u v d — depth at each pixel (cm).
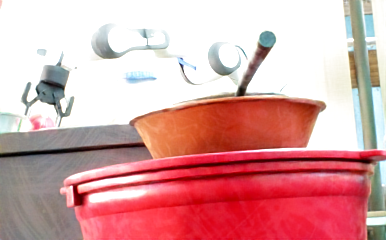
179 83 355.7
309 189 138.2
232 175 135.6
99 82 359.3
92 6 361.5
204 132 149.4
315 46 360.7
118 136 185.6
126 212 140.2
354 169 143.9
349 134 356.4
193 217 136.0
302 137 155.4
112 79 360.3
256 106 148.4
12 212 186.3
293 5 362.2
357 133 614.6
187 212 136.2
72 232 185.9
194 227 136.0
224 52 300.8
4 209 186.3
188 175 135.2
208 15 362.7
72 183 147.7
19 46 359.7
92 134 185.6
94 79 359.0
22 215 186.2
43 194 186.8
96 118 359.9
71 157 187.9
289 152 136.1
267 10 360.5
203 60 303.8
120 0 362.2
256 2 360.5
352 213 144.9
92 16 361.0
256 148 150.3
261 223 136.0
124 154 188.1
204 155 134.6
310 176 138.5
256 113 148.7
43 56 277.1
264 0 360.6
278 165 136.0
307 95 315.3
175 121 150.7
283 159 136.7
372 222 307.5
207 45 306.8
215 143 149.6
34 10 362.3
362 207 148.3
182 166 135.6
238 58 304.2
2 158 187.7
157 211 137.6
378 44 359.9
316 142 356.5
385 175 611.2
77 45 281.9
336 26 361.0
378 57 359.3
